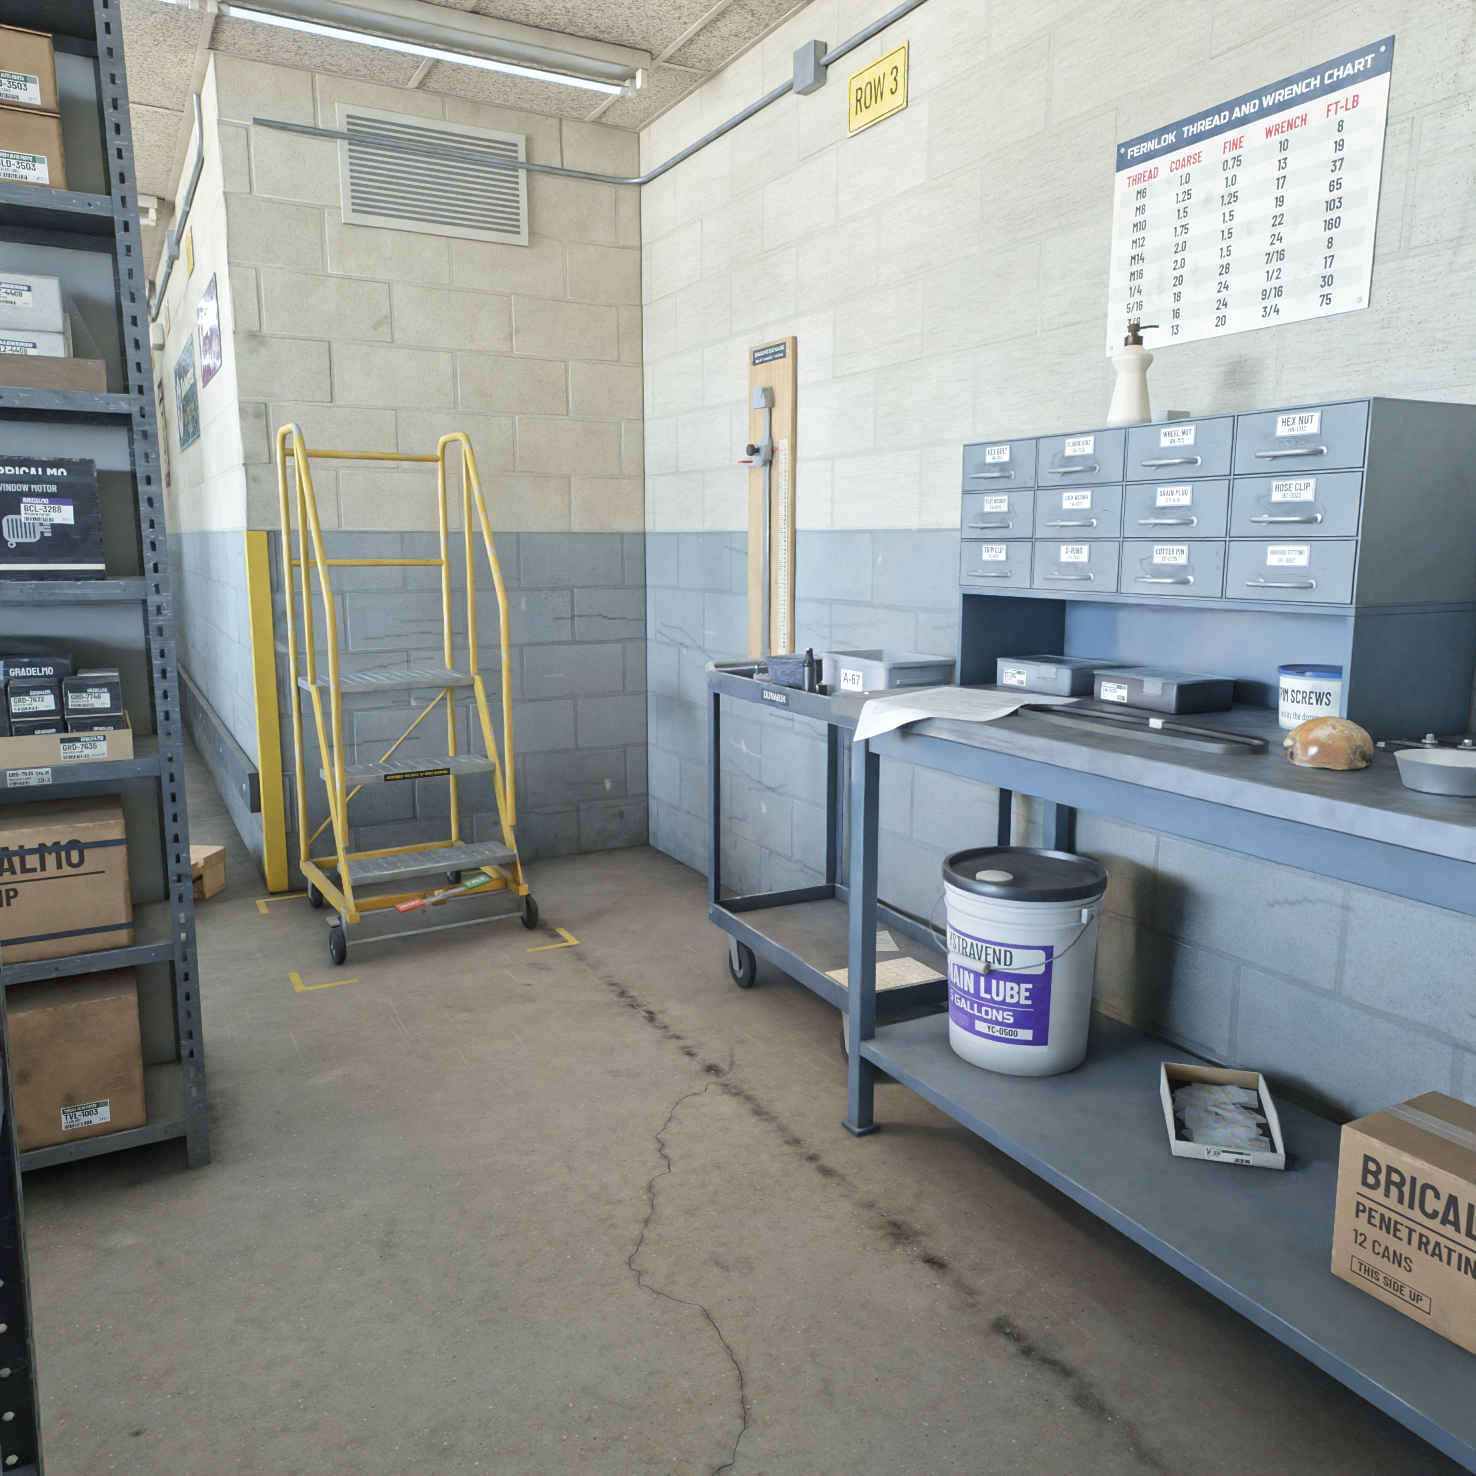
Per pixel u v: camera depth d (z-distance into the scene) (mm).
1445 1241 1496
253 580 3850
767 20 3364
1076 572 2101
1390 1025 1977
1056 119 2486
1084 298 2449
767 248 3543
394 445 4006
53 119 1972
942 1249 2016
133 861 2435
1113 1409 1655
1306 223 2000
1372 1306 1567
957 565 2868
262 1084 2626
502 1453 1574
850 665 2689
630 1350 1768
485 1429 1616
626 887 4097
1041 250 2550
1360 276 1924
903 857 3156
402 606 4091
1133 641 2365
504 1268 1964
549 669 4376
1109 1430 1617
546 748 4412
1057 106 2482
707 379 3947
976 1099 2124
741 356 3733
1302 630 2034
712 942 3537
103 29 1973
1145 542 1959
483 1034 2883
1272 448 1740
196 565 5785
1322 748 1523
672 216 4085
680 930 3646
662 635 4413
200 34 3494
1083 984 2218
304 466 3391
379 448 3984
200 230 4344
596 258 4251
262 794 3959
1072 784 1802
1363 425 1616
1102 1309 1865
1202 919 2298
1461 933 1862
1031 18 2530
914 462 2990
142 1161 2309
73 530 2061
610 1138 2384
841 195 3188
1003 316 2665
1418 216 1843
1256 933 2192
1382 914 1973
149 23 3427
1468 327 1789
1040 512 2169
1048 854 2401
